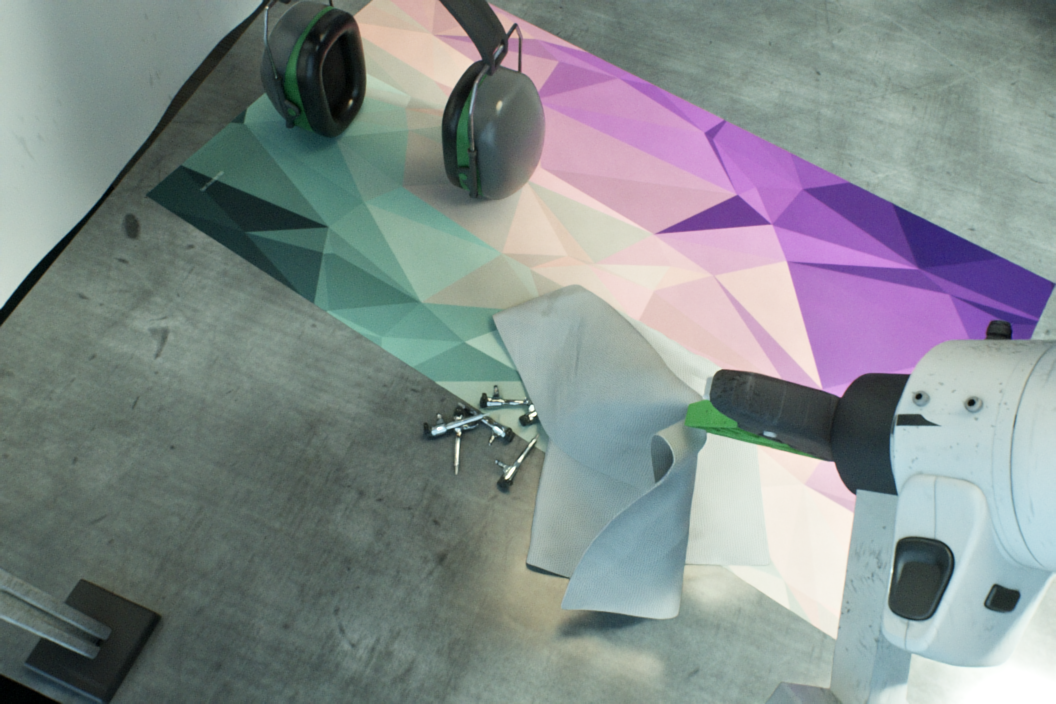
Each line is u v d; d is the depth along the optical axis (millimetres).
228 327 694
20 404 656
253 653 573
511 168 700
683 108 823
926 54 868
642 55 857
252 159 778
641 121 814
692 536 619
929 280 734
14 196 668
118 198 753
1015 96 843
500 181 710
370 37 858
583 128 807
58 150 689
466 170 704
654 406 523
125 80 737
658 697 567
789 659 581
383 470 638
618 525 514
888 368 691
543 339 671
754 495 635
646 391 532
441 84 830
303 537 612
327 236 739
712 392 380
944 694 572
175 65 801
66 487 625
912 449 339
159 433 648
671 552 550
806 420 380
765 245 747
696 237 750
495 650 578
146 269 718
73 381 666
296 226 743
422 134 798
